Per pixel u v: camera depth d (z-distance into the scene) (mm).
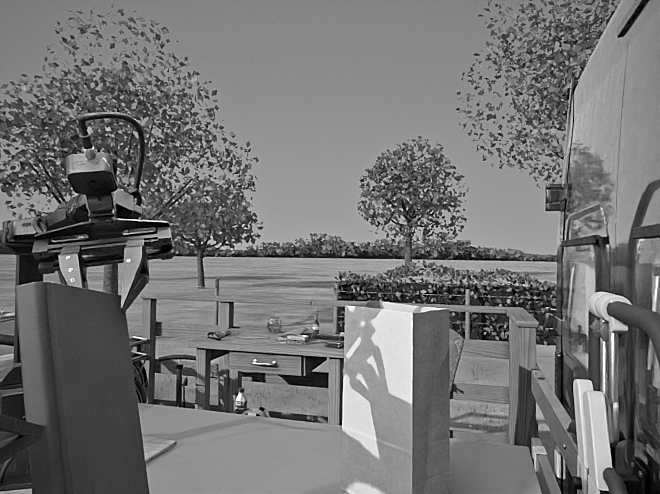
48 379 401
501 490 859
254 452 1009
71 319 446
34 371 401
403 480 756
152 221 603
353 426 840
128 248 565
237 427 1153
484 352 2898
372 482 802
